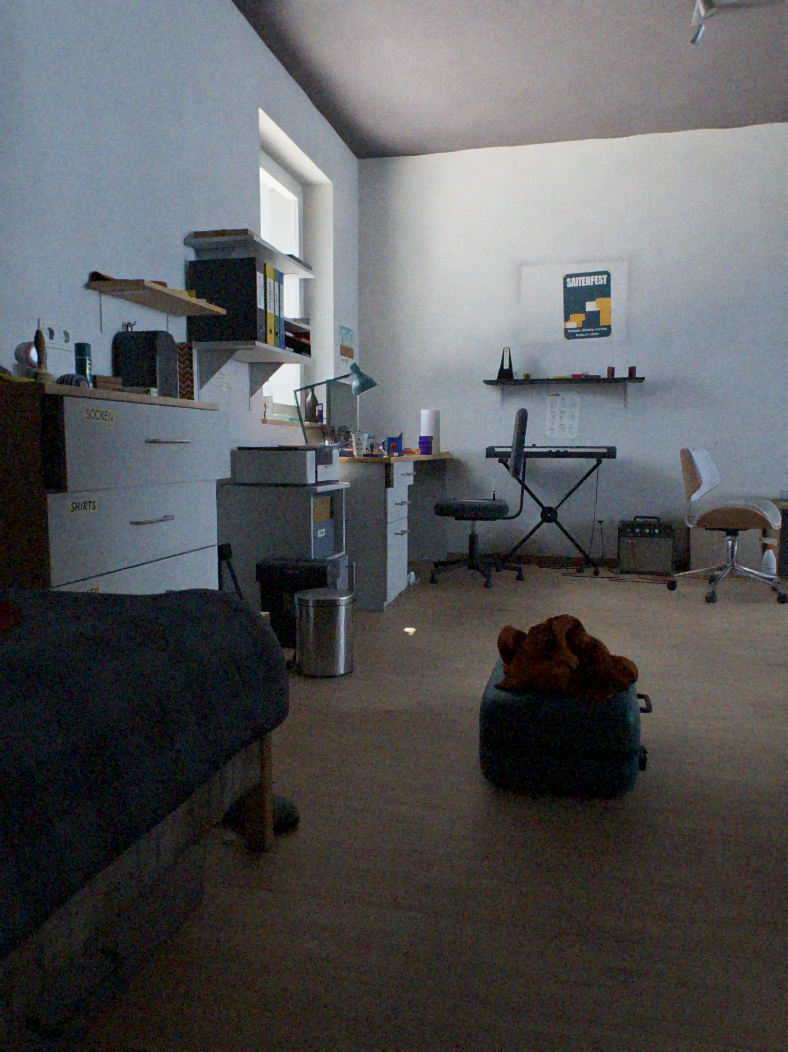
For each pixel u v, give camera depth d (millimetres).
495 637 3233
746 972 1174
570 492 4903
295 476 3240
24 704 829
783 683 2613
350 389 4721
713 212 4790
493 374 5201
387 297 5318
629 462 5052
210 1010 1092
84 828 827
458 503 4425
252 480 3288
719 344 4856
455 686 2571
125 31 2648
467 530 5347
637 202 4886
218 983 1147
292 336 3447
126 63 2658
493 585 4446
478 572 4904
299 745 2060
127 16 2657
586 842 1559
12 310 2166
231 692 1187
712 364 4877
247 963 1191
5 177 2127
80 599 1438
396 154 5185
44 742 817
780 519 4113
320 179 4710
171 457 2041
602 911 1327
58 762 821
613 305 4980
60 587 1698
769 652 3008
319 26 3607
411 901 1355
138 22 2721
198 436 2179
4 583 1692
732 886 1404
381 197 5260
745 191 4737
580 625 1845
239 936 1257
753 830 1610
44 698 856
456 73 4058
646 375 4975
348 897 1366
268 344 3149
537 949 1226
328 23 3581
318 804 1721
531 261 5072
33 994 870
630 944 1239
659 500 5031
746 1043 1034
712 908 1337
